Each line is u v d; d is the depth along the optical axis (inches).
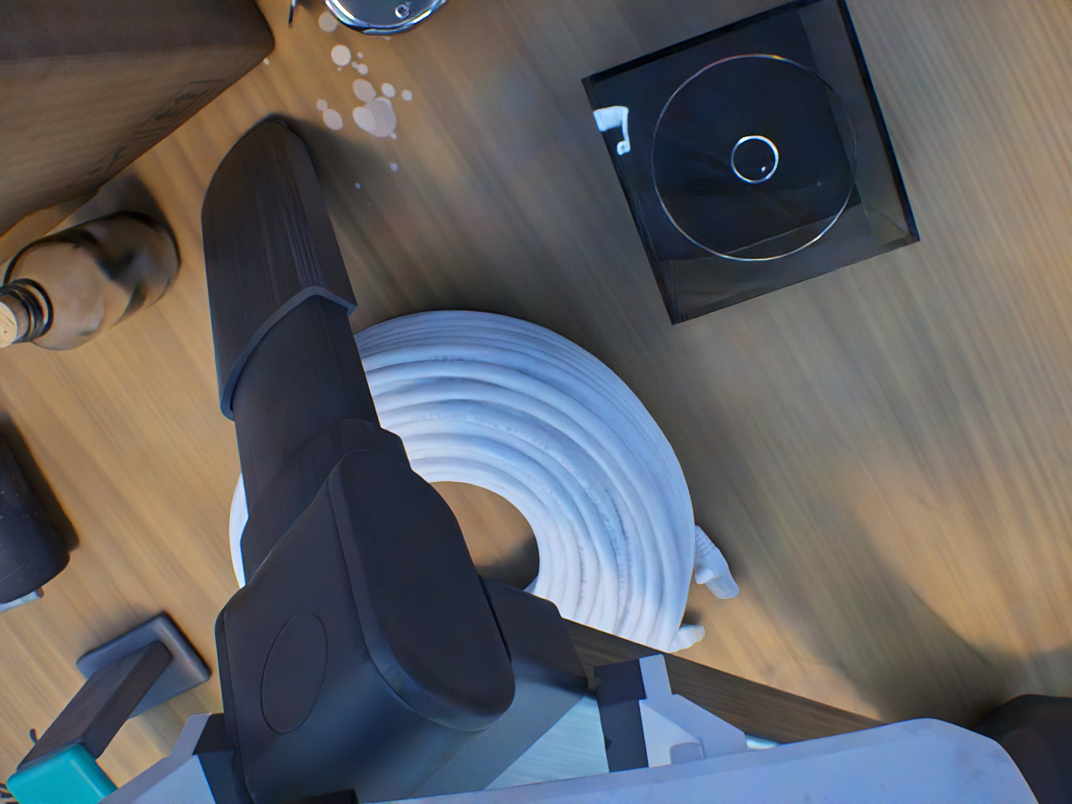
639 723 7.84
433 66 14.55
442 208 15.18
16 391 16.88
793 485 15.94
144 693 16.71
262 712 7.88
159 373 16.48
